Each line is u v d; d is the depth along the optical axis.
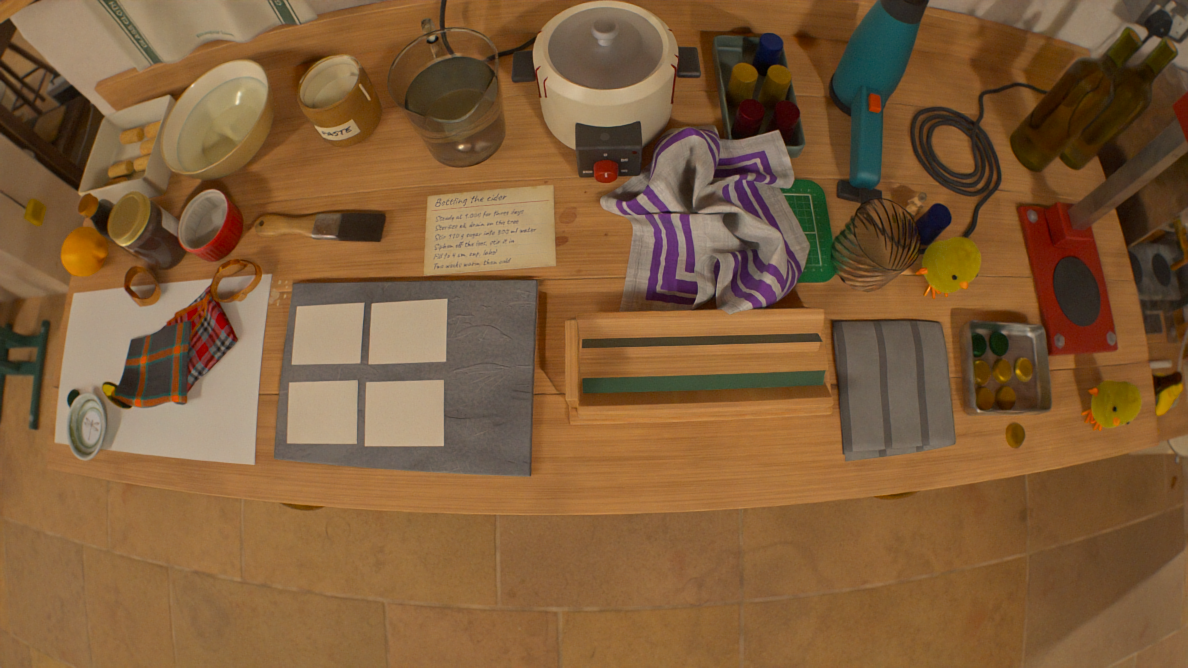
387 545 1.486
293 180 0.748
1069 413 0.628
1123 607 1.303
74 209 1.676
